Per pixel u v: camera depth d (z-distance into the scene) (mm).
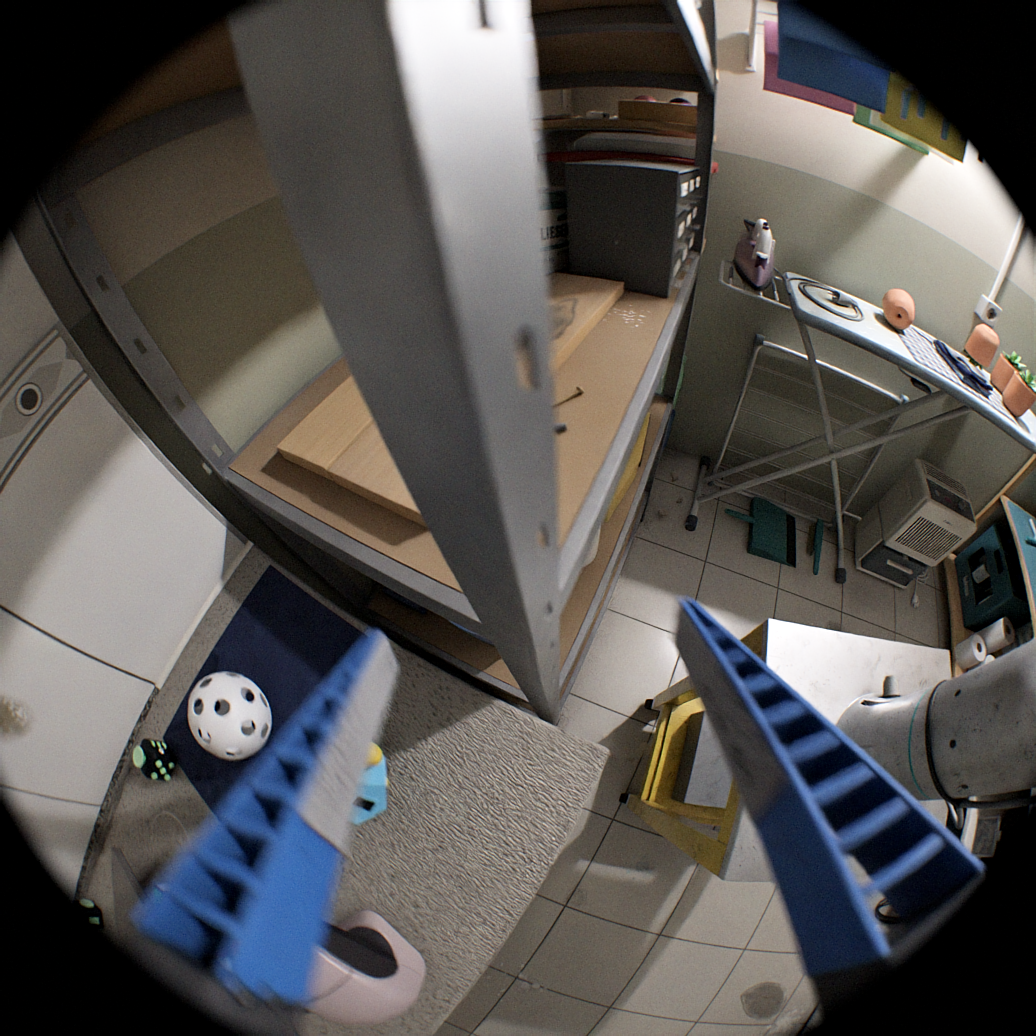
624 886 693
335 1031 83
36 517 132
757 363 1058
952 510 689
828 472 1195
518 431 86
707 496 1304
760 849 250
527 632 178
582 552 256
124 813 176
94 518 186
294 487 305
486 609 178
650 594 1195
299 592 322
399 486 265
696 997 408
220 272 263
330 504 288
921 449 856
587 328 388
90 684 186
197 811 196
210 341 290
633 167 317
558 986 509
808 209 590
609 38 191
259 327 339
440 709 256
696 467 1478
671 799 669
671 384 893
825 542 1205
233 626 305
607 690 1038
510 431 82
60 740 141
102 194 105
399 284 50
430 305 52
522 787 219
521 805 212
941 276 454
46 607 145
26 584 126
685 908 617
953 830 348
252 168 222
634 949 562
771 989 349
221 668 279
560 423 302
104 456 185
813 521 1265
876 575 1053
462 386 64
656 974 494
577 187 369
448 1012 110
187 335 262
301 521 282
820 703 328
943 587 975
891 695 278
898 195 389
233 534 339
